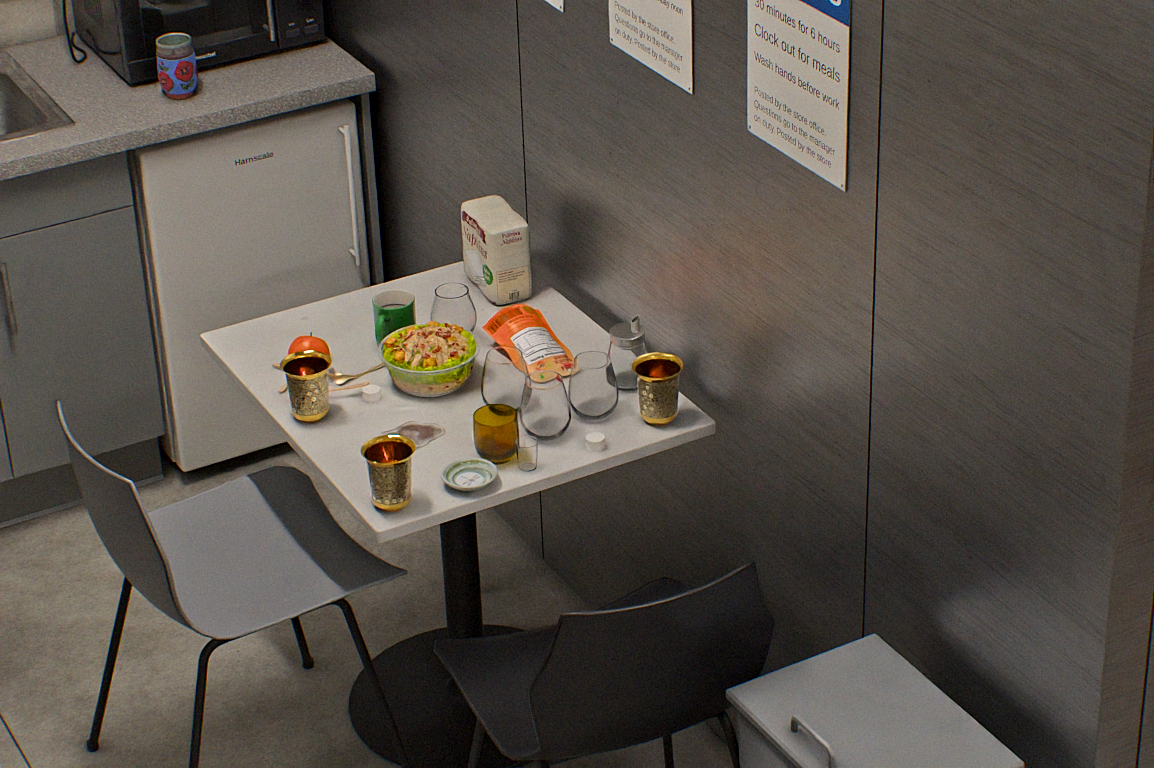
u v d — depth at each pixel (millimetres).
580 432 4252
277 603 4309
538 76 4594
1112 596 3412
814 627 4214
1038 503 3505
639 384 4228
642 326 4357
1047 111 3236
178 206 5190
